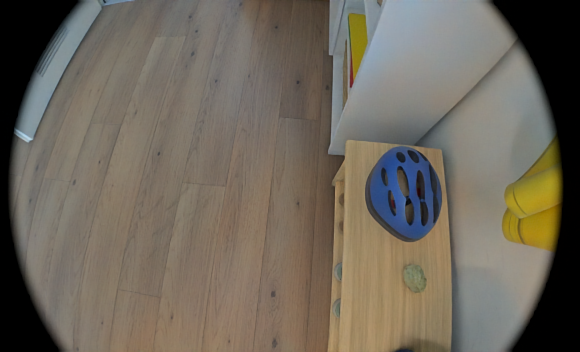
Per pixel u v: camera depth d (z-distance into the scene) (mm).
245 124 996
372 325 513
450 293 529
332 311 731
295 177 930
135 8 1229
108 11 1237
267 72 1071
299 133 983
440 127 682
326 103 1023
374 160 624
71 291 804
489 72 478
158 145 972
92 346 749
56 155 965
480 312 453
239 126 993
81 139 986
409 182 493
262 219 883
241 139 976
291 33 1142
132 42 1146
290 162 947
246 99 1031
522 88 383
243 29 1152
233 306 800
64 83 1084
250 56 1099
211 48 1118
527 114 375
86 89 1065
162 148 968
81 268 830
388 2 365
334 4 922
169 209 896
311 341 767
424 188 494
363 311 522
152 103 1031
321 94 1038
